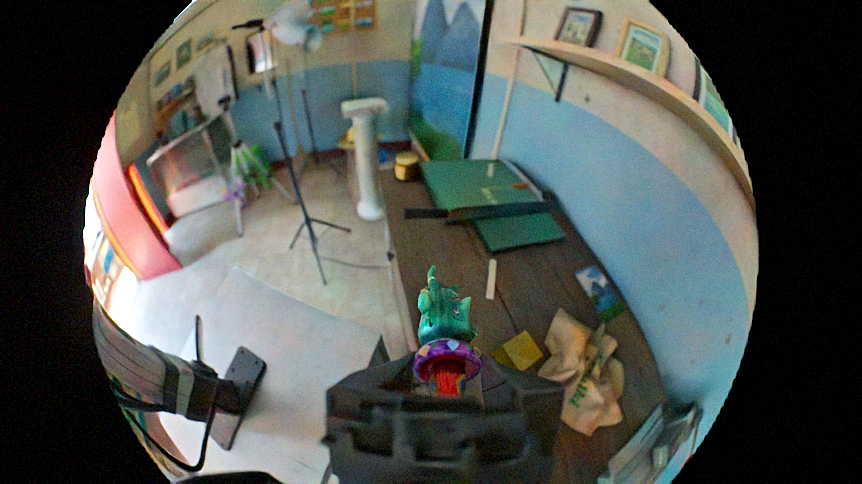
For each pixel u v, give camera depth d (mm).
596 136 412
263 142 1947
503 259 479
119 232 597
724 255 117
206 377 159
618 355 318
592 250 514
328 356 314
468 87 873
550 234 509
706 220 164
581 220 539
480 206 506
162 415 134
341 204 1819
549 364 307
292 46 1289
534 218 546
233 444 180
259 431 212
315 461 202
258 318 340
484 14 603
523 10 406
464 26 705
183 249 1401
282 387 269
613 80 288
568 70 405
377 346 338
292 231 1591
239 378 254
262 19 368
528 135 677
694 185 180
